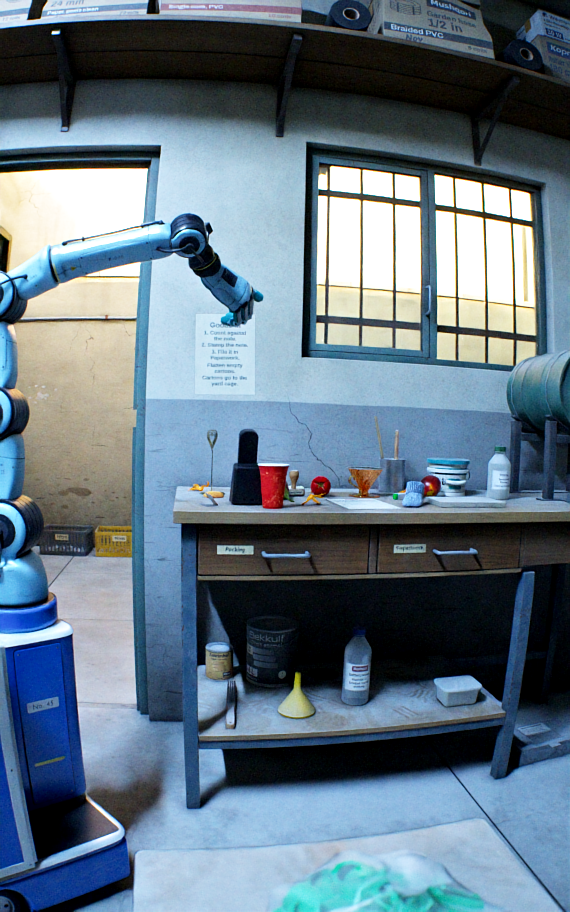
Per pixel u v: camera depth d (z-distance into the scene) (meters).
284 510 1.546
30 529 1.223
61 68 1.698
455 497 1.798
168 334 2.033
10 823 0.983
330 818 1.553
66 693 1.244
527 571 1.686
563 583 2.227
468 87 1.913
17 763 1.010
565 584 2.329
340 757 1.909
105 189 6.082
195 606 1.536
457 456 2.214
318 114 2.048
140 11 1.562
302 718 1.691
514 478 2.127
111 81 1.925
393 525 1.598
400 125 2.096
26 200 5.957
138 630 2.142
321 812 1.584
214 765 1.835
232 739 1.576
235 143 2.014
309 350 2.173
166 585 2.091
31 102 1.886
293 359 2.101
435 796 1.649
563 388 1.841
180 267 2.022
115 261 1.228
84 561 4.639
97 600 3.624
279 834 1.473
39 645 1.195
